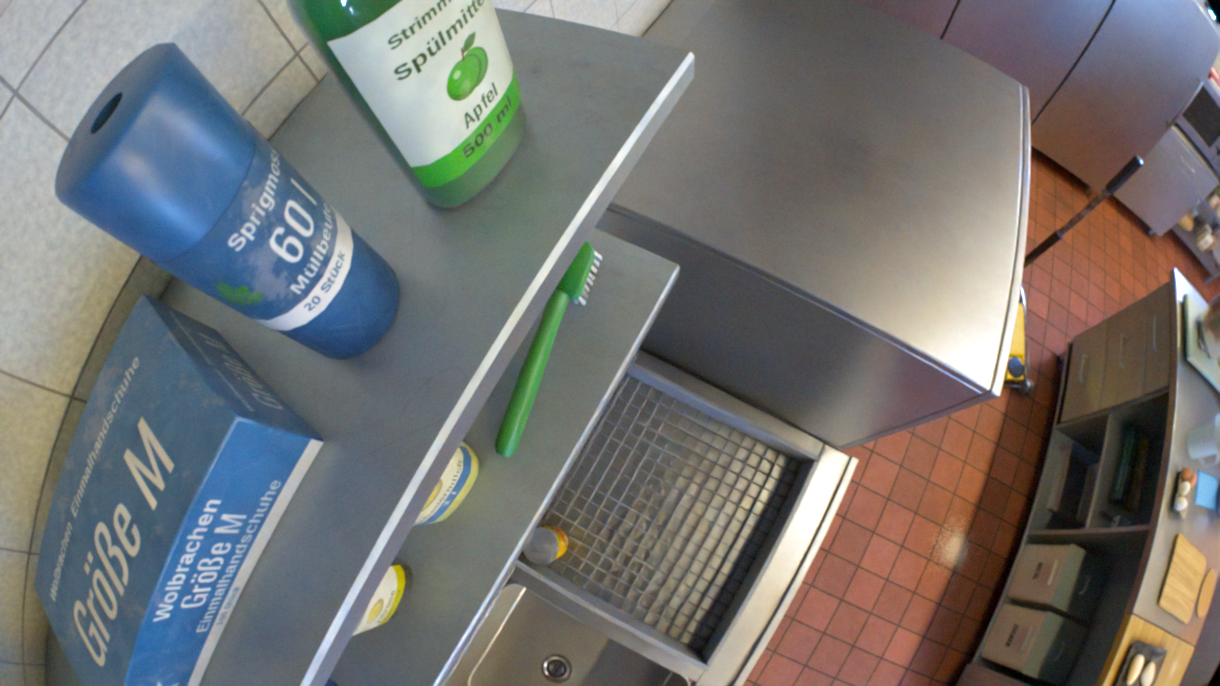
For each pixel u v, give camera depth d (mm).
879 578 1633
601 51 278
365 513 206
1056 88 1610
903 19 1932
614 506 1058
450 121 198
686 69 271
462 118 203
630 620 926
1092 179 1832
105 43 156
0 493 164
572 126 260
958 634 1487
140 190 97
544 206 244
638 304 544
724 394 1105
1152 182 1545
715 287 682
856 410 785
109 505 157
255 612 195
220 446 159
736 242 586
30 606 184
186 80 98
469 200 248
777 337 713
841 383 725
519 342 243
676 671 923
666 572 998
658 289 547
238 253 137
